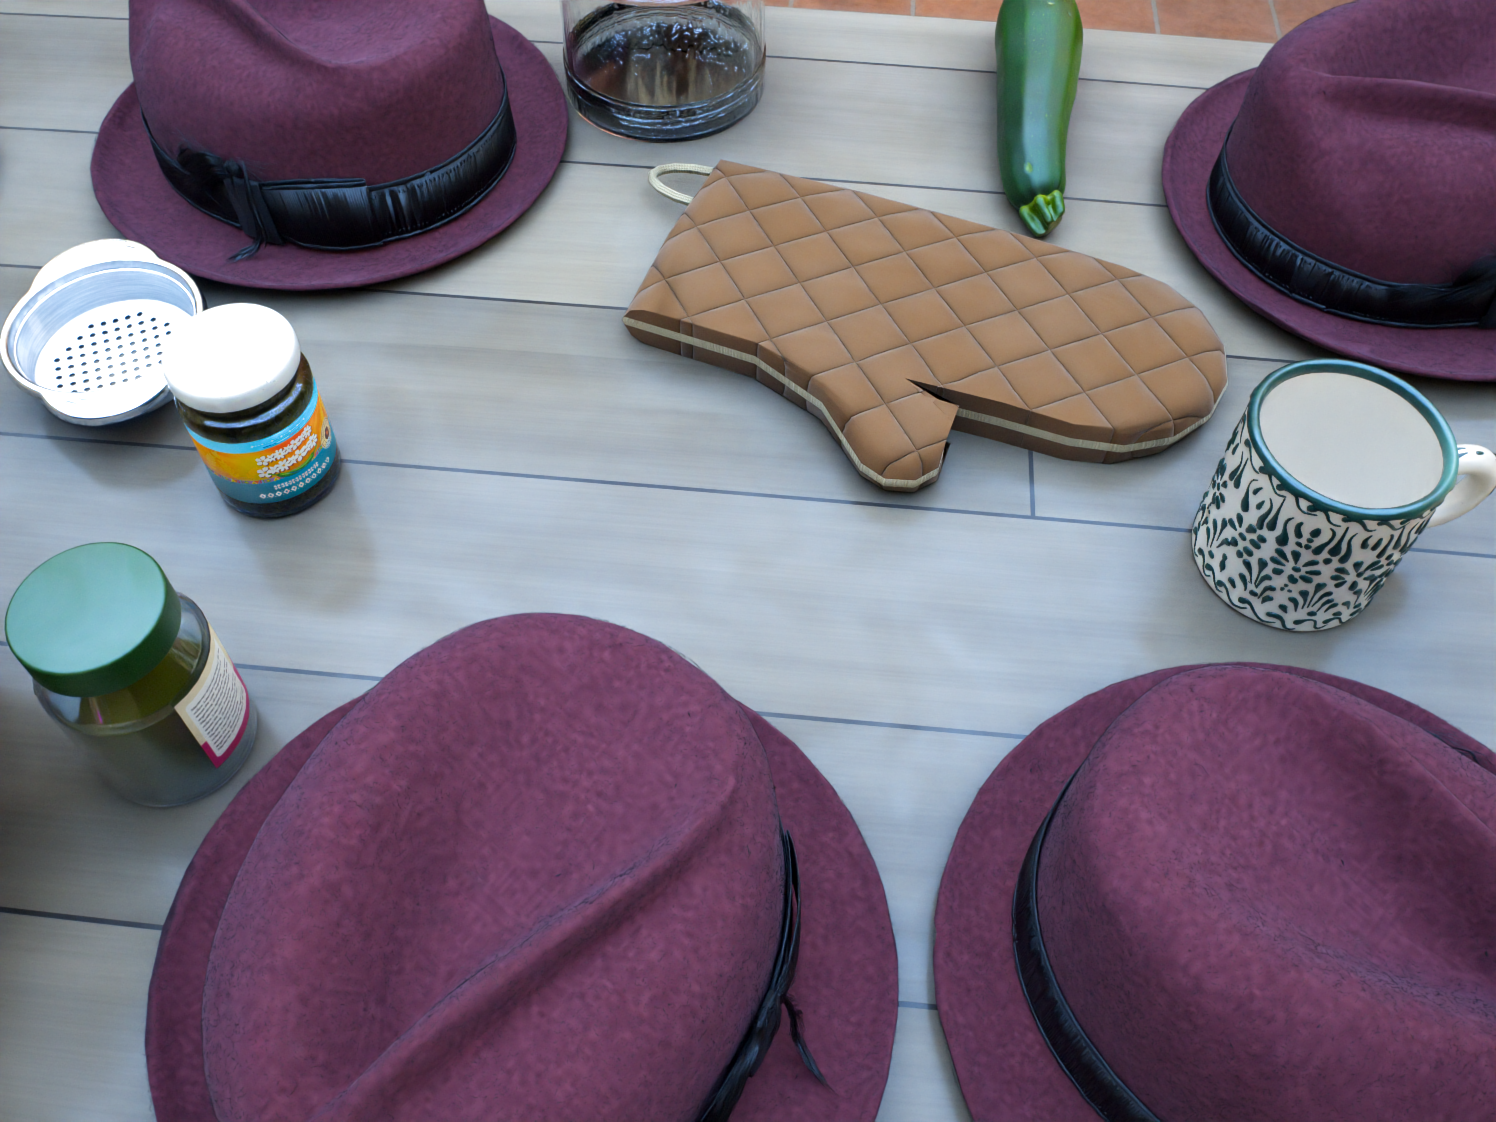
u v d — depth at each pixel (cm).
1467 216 62.5
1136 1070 41.4
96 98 77.8
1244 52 81.9
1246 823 42.6
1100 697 54.1
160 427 63.0
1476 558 59.5
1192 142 75.6
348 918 38.7
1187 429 61.9
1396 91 63.0
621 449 62.5
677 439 62.9
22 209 72.0
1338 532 51.2
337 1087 37.0
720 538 59.6
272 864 39.3
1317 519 51.2
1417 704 53.3
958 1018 46.7
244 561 58.6
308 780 40.9
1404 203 62.8
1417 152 62.4
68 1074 45.8
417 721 41.9
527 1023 38.3
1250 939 38.1
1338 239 65.0
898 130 76.7
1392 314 66.9
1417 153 62.4
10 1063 45.9
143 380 60.9
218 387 53.4
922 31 82.6
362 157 65.7
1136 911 39.2
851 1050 46.0
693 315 64.2
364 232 68.6
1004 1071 45.9
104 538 59.2
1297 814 43.3
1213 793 42.8
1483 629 57.3
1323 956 38.9
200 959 47.5
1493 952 40.7
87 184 73.2
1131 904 39.4
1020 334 63.8
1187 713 43.7
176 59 66.1
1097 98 78.8
